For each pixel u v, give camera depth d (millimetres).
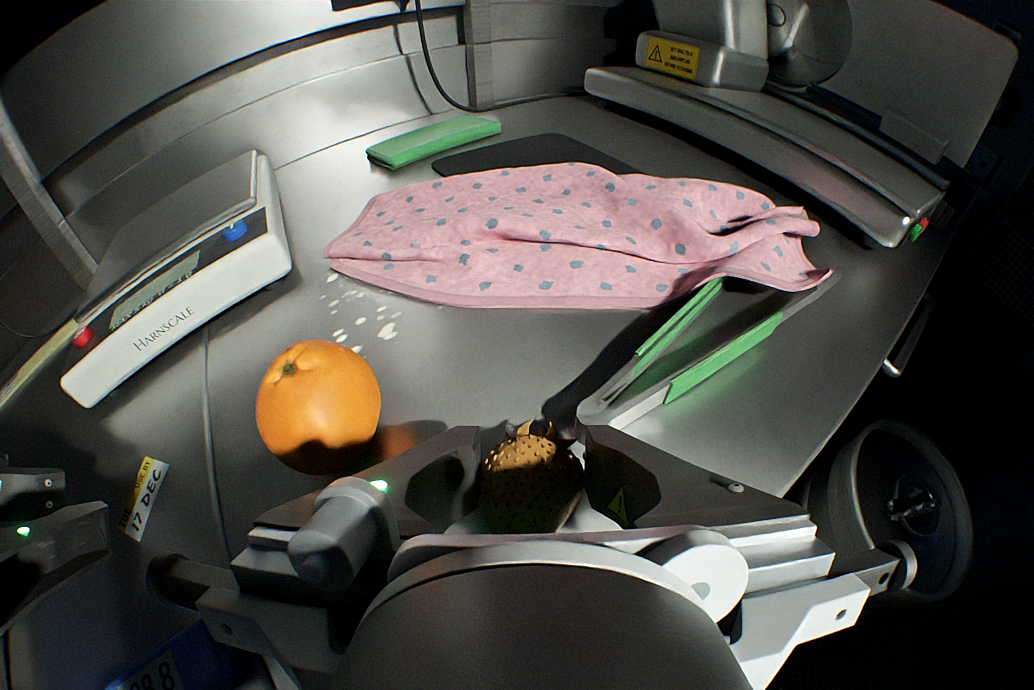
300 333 200
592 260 230
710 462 166
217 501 143
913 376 1435
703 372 178
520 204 259
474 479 128
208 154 283
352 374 137
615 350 199
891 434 689
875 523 560
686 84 403
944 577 498
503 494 123
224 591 51
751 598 60
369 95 367
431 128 364
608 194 256
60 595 90
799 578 63
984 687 518
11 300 156
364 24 298
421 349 195
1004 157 983
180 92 214
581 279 223
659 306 216
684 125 381
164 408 166
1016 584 846
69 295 231
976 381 1445
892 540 69
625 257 239
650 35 396
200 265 173
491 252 233
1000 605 814
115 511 127
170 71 176
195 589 52
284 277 226
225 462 152
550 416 176
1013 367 1473
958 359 1511
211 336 199
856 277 264
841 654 819
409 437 167
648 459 110
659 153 367
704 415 180
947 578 503
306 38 270
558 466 133
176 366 184
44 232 155
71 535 74
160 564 51
